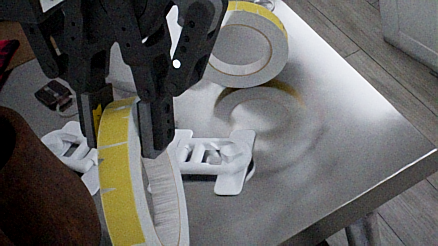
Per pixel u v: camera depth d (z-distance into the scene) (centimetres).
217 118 73.6
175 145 71.2
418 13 201.8
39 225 52.7
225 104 75.1
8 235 51.1
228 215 62.9
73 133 74.3
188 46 32.9
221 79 75.6
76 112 79.2
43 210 52.8
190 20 32.4
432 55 206.8
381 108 69.7
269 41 71.7
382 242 167.4
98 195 68.2
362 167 64.1
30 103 82.5
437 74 203.8
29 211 51.6
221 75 75.1
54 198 53.9
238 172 66.4
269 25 70.1
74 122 77.5
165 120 36.2
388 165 63.7
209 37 34.1
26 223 51.7
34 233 52.5
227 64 76.1
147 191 67.3
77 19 34.3
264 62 74.5
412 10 203.7
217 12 32.9
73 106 80.3
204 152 69.9
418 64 215.4
